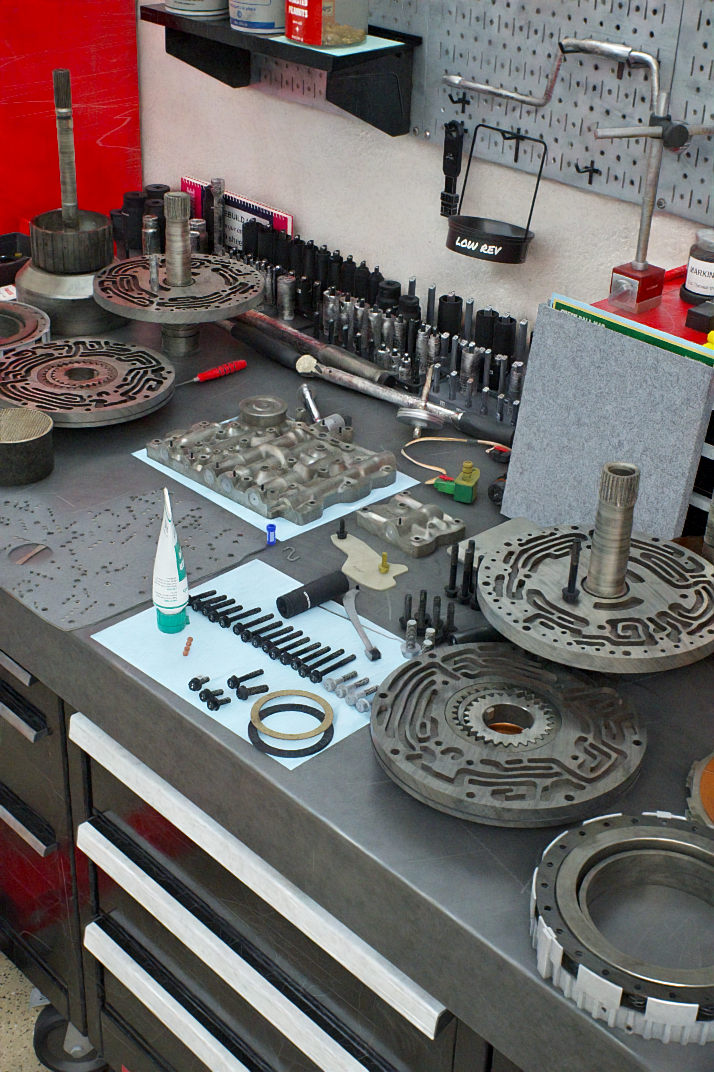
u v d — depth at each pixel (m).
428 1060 1.335
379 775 1.305
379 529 1.671
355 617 1.518
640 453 1.570
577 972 1.076
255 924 1.495
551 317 1.619
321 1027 1.442
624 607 1.379
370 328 2.112
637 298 1.587
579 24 1.828
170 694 1.400
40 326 2.094
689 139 1.734
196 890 1.568
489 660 1.380
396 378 2.048
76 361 1.958
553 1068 1.122
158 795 1.511
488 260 1.949
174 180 2.579
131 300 2.018
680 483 1.541
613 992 1.049
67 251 2.135
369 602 1.556
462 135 2.012
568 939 1.086
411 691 1.339
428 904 1.175
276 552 1.640
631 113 1.813
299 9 1.953
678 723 1.389
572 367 1.612
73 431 1.890
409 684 1.339
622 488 1.328
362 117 2.025
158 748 1.430
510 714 1.323
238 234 2.456
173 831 1.564
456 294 2.159
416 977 1.222
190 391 2.012
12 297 2.277
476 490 1.764
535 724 1.293
